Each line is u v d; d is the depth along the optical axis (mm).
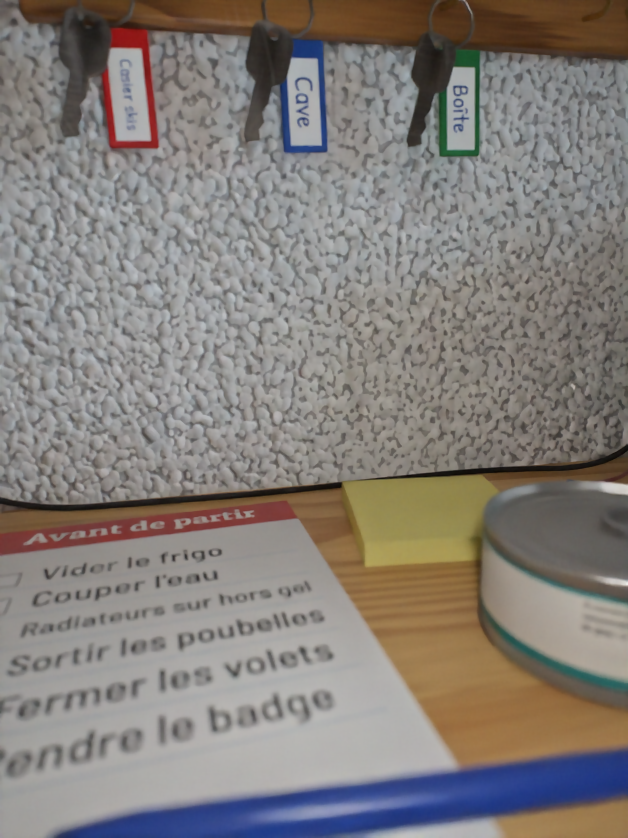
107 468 327
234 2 281
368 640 199
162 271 311
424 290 343
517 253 350
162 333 318
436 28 302
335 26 292
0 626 211
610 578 161
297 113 284
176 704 171
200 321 321
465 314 351
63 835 122
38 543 277
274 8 285
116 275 307
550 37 315
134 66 266
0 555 265
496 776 132
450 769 135
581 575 164
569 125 340
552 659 174
